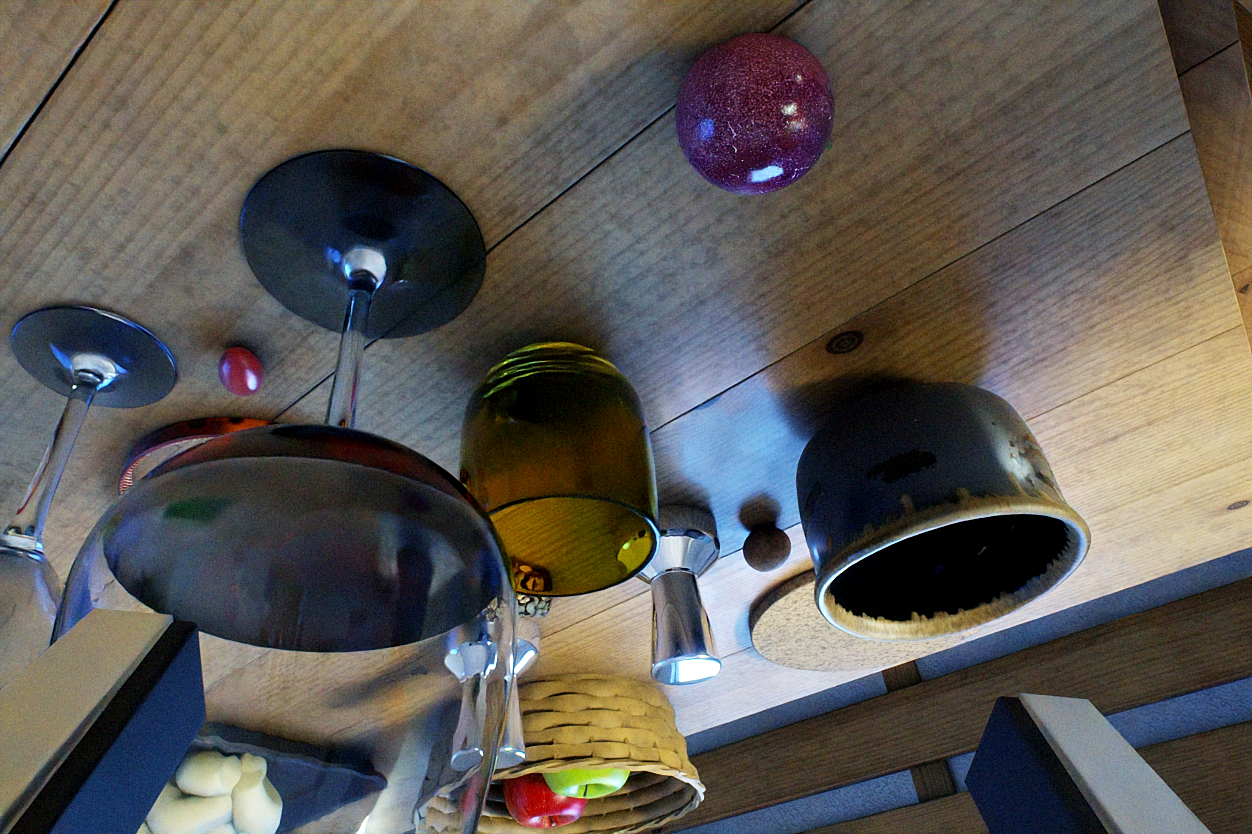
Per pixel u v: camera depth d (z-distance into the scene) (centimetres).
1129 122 28.3
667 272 31.9
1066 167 29.5
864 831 109.4
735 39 22.9
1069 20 25.2
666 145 27.5
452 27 23.9
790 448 41.8
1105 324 36.3
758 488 44.5
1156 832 5.5
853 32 25.0
